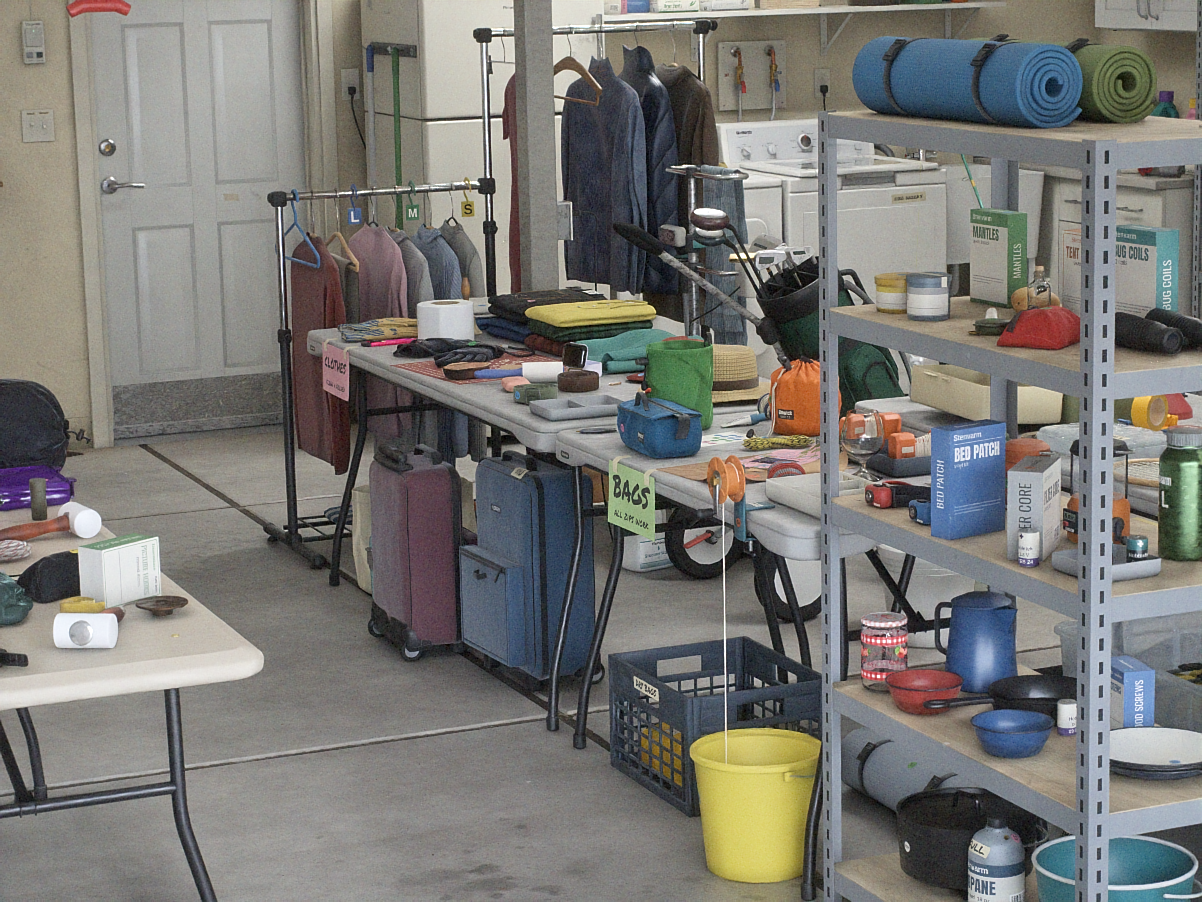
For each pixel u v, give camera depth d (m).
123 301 10.364
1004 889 4.806
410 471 7.109
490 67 8.589
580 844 5.701
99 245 10.175
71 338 10.194
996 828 4.818
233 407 10.598
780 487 5.378
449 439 8.417
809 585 7.463
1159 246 4.547
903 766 5.775
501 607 6.811
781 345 7.652
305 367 8.444
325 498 9.274
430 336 7.608
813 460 5.812
